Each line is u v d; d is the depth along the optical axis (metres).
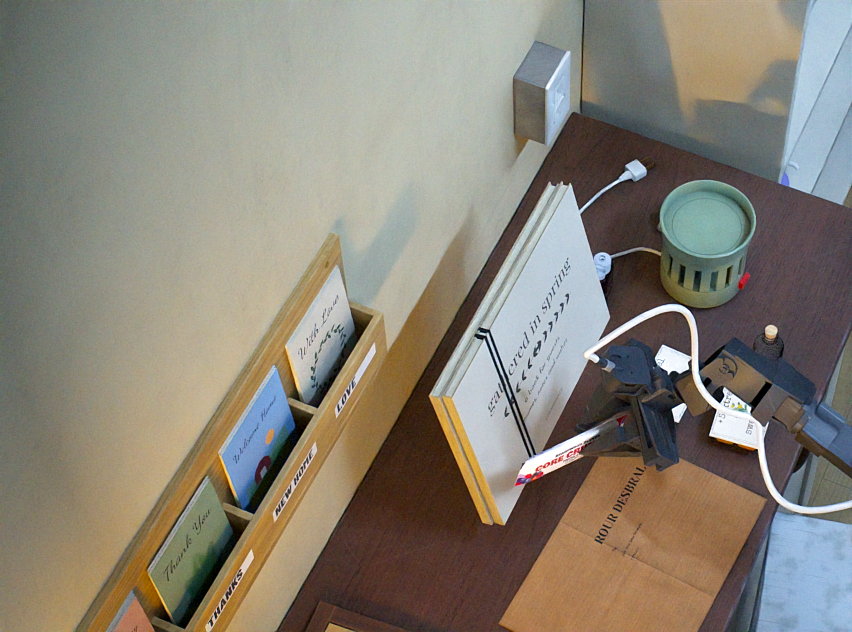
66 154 1.383
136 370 1.620
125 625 1.736
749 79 2.556
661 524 2.314
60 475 1.550
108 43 1.387
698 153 2.720
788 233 2.592
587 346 2.373
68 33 1.329
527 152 2.564
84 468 1.588
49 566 1.587
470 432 2.114
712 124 2.659
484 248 2.521
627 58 2.625
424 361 2.432
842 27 2.962
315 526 2.232
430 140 2.159
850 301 2.528
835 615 2.470
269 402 1.900
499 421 2.177
